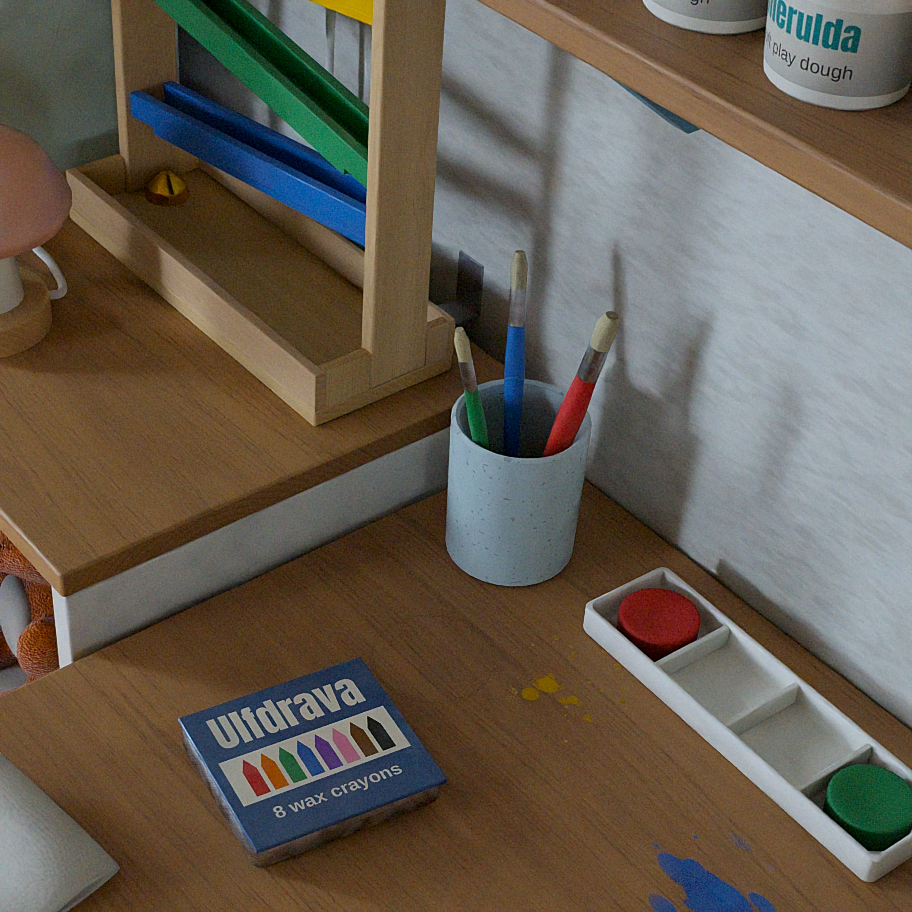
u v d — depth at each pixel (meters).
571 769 1.027
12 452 1.121
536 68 1.124
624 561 1.167
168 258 1.231
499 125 1.173
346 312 1.238
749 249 1.035
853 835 0.985
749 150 0.816
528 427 1.158
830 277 0.994
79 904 0.936
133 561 1.069
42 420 1.147
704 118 0.831
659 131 1.059
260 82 1.152
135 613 1.093
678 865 0.977
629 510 1.211
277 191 1.184
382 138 1.064
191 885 0.949
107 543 1.061
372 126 1.064
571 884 0.964
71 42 1.305
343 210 1.130
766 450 1.084
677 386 1.127
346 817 0.964
